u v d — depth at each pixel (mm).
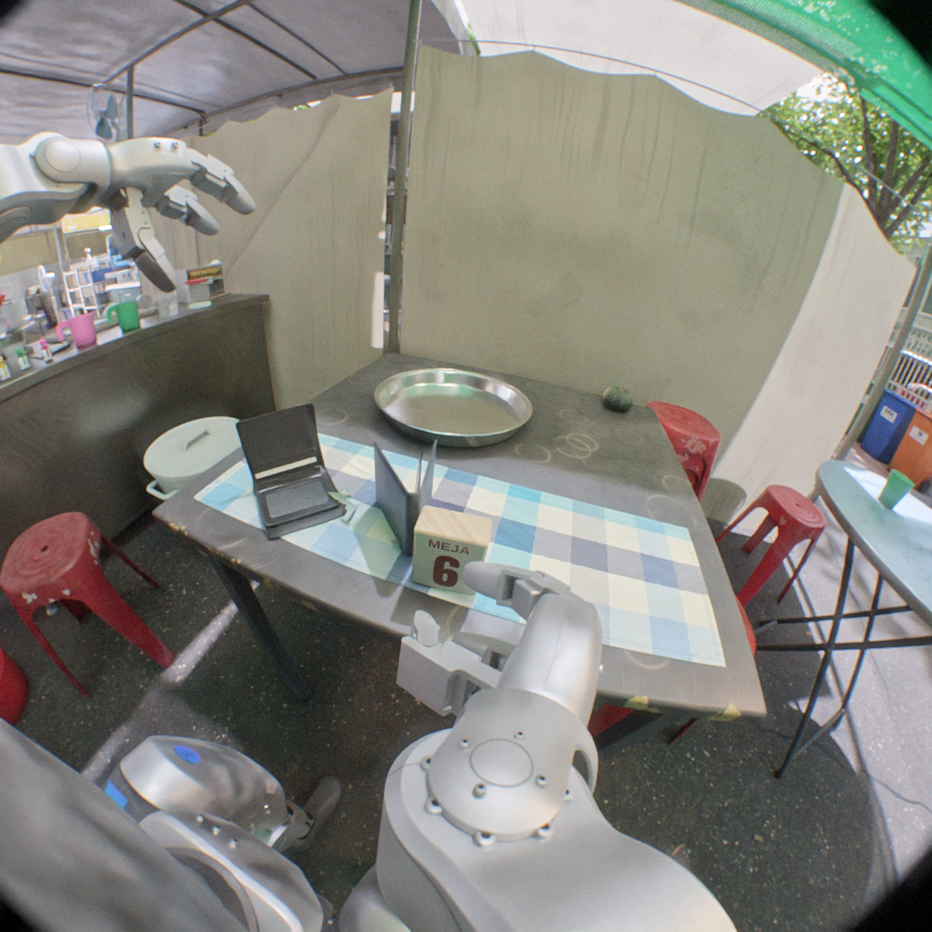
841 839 329
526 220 1153
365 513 413
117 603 655
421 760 74
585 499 473
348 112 1056
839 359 937
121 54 856
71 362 733
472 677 136
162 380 1127
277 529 369
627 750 714
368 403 670
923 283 604
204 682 772
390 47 1373
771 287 956
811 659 862
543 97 878
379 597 319
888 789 370
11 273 3976
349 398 683
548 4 831
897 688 642
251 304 1454
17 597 446
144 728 612
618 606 323
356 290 1519
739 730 707
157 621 888
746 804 519
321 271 1502
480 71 867
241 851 123
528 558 375
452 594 328
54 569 521
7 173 78
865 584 1143
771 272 929
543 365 1452
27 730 458
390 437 569
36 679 583
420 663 149
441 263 1323
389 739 740
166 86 1369
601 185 1000
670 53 915
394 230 1316
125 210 172
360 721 772
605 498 479
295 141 1190
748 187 803
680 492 506
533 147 997
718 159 795
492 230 1209
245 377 1593
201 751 229
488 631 297
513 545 390
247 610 511
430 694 143
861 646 461
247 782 241
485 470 513
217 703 733
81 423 830
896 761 427
